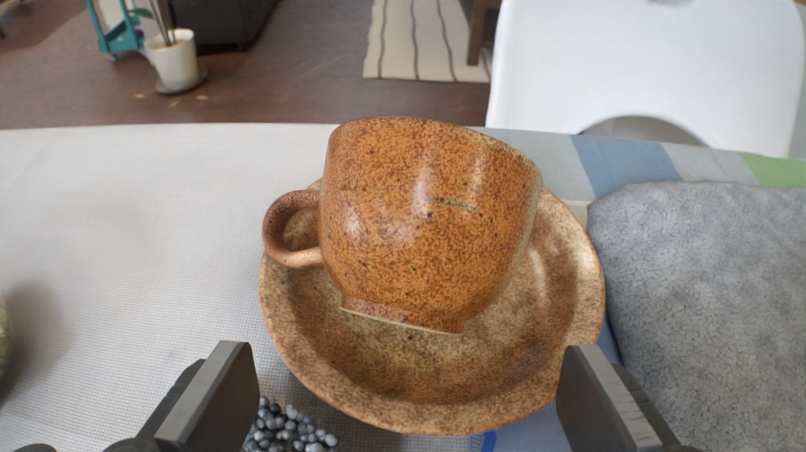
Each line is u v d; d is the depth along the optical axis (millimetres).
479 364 163
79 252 211
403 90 1737
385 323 177
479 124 1577
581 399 87
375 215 127
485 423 134
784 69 464
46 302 187
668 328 150
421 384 156
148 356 172
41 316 181
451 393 151
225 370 88
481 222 126
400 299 131
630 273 171
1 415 144
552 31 493
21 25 2676
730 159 276
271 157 267
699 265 167
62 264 204
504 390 146
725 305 153
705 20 479
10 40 2459
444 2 2498
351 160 135
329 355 159
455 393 151
